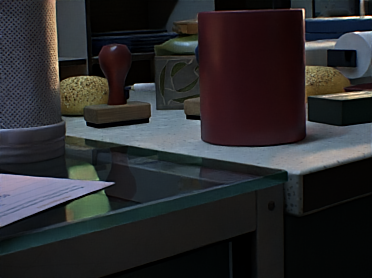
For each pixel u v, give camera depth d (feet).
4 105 1.774
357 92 2.351
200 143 1.987
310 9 9.401
